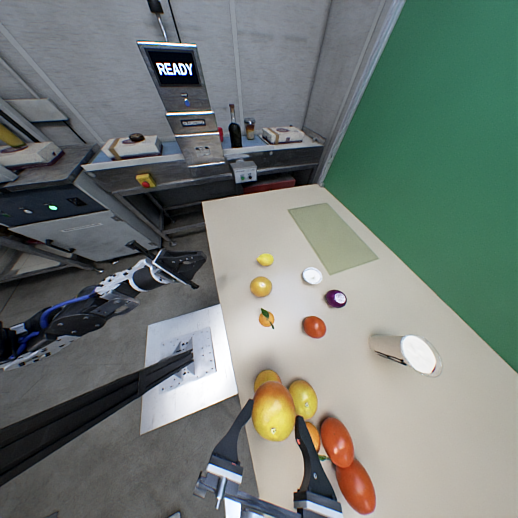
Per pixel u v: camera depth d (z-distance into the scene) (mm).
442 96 378
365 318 473
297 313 476
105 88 811
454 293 481
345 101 923
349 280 554
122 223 997
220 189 1698
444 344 434
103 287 234
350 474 255
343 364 398
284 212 776
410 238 561
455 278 468
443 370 396
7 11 559
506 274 369
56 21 609
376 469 291
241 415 189
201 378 573
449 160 404
